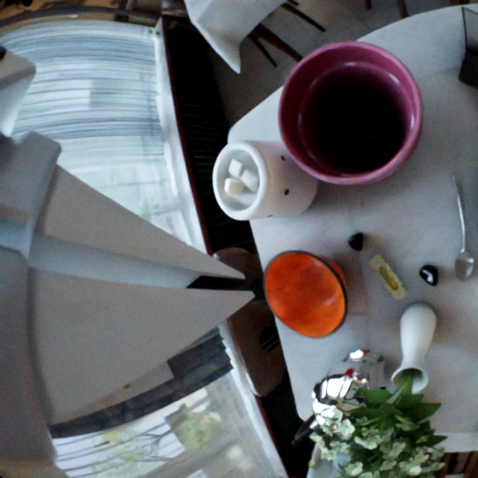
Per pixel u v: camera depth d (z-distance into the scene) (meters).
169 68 0.869
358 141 0.214
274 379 0.474
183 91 1.007
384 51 0.080
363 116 0.196
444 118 0.123
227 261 0.440
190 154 1.028
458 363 0.135
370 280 0.253
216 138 1.176
